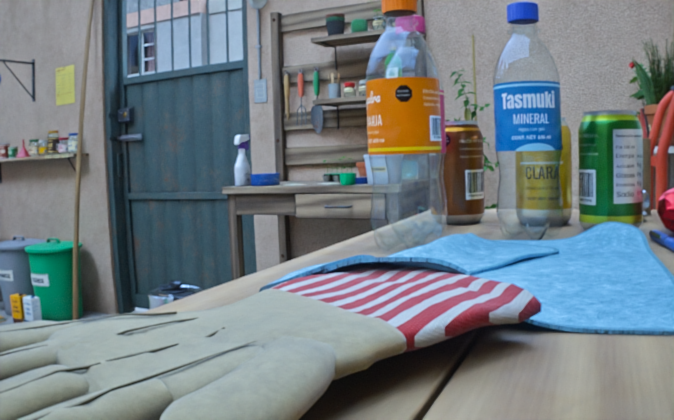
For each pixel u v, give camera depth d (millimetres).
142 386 151
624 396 187
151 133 3426
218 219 3270
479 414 185
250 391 152
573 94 2333
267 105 2937
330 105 2673
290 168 2913
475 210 682
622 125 529
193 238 3357
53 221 3702
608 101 2276
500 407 189
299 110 2865
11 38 3772
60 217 3667
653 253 433
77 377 162
